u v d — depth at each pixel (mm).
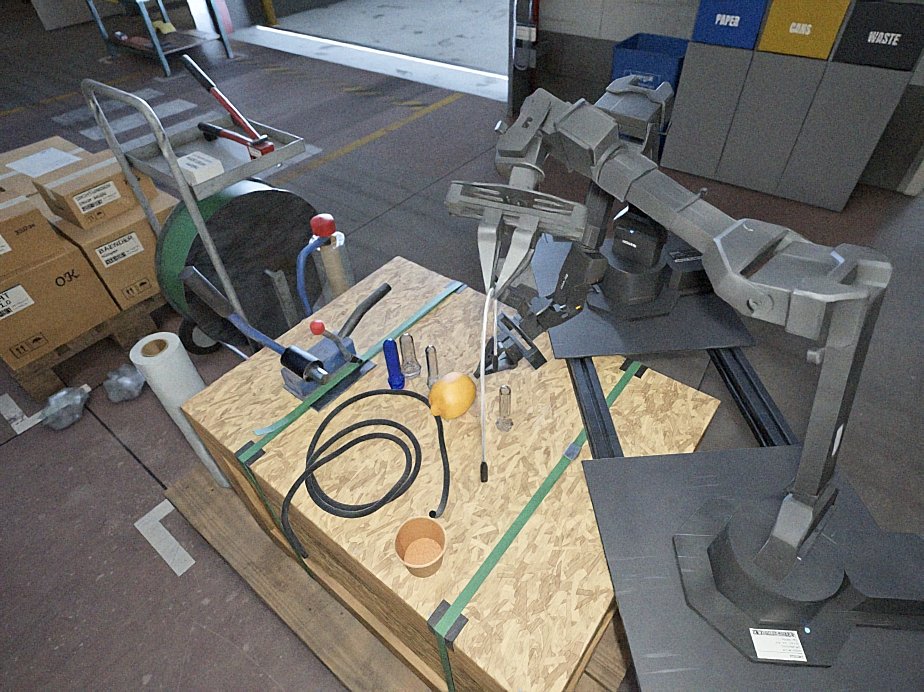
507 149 547
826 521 570
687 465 786
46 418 1824
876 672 586
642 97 741
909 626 610
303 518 827
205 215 1527
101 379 1953
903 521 1441
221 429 927
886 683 578
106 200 1901
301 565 1217
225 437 914
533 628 674
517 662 647
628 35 3107
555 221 533
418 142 3409
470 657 653
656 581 666
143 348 1122
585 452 864
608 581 713
